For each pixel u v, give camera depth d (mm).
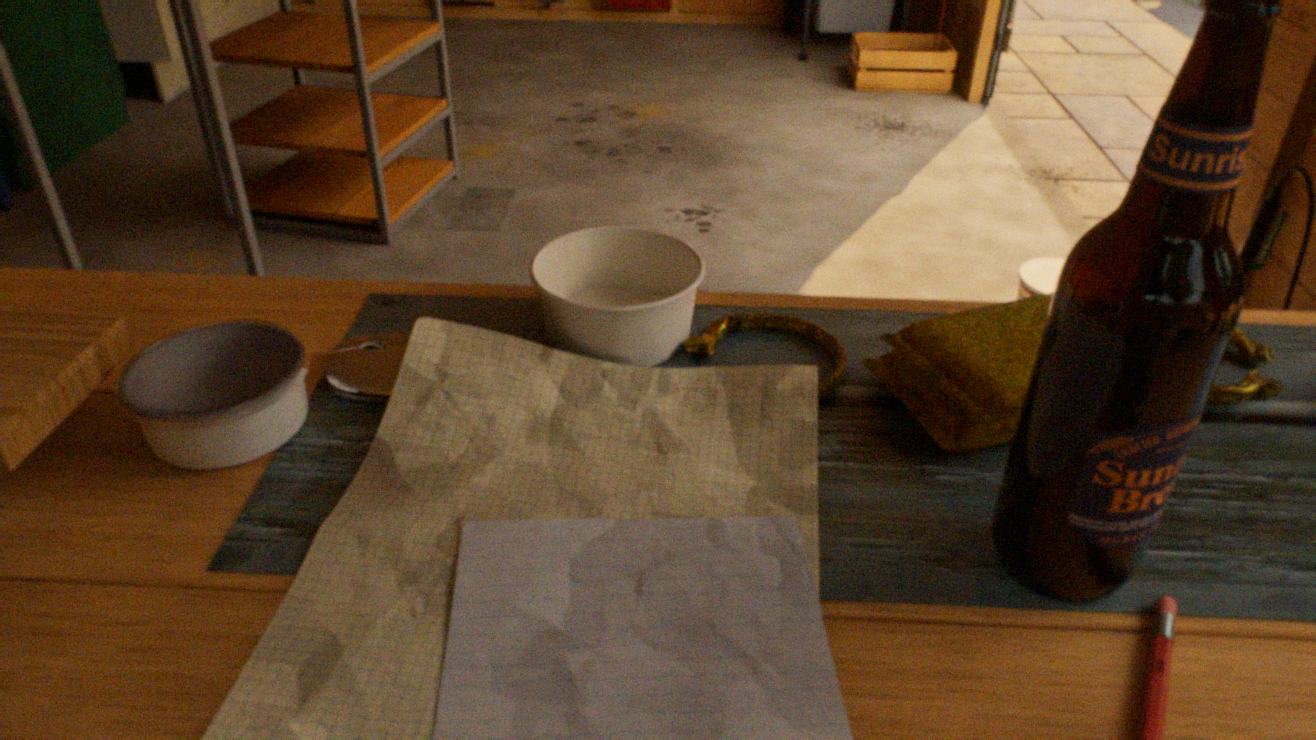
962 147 3264
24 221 2727
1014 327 498
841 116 3505
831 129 3394
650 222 2760
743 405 495
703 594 395
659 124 3420
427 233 2688
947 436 472
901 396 503
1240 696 361
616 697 356
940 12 4303
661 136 3323
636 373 519
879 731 347
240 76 3823
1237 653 378
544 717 349
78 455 471
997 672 369
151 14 3381
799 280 2485
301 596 396
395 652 373
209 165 3074
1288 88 1656
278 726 346
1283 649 379
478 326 571
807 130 3384
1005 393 454
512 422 487
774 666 369
